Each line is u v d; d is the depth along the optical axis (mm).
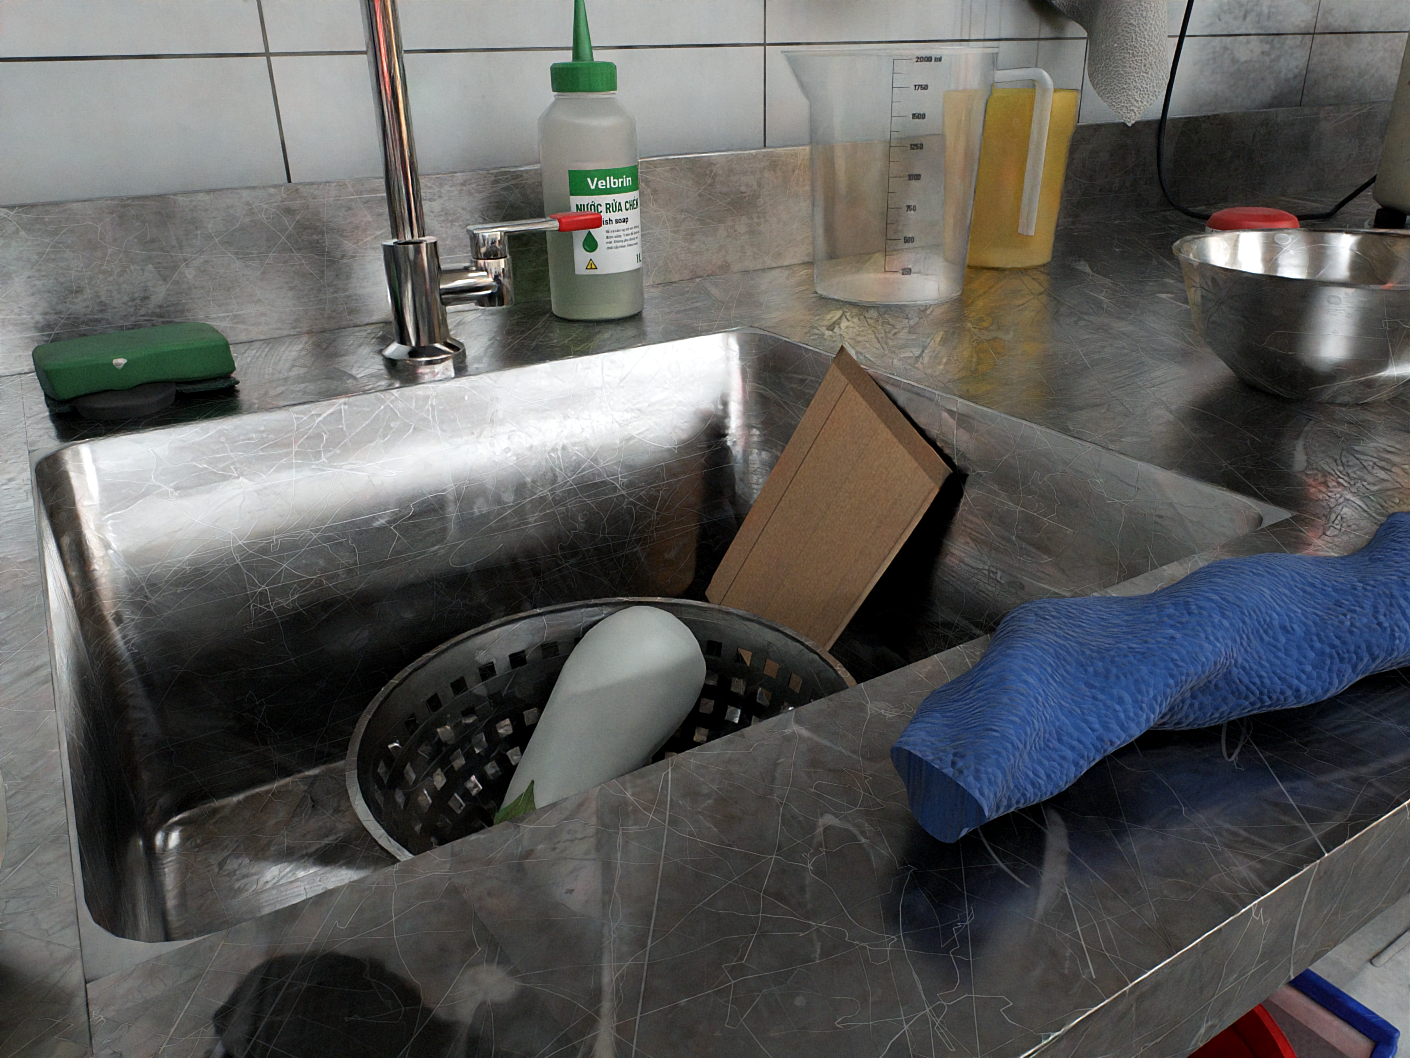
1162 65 966
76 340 613
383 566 660
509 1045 209
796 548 706
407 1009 218
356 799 485
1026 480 558
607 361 695
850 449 662
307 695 662
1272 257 647
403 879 252
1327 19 1285
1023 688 258
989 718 250
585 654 590
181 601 602
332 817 641
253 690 642
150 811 622
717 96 891
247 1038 212
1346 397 558
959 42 1004
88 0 647
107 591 576
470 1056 207
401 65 604
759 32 891
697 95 881
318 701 667
